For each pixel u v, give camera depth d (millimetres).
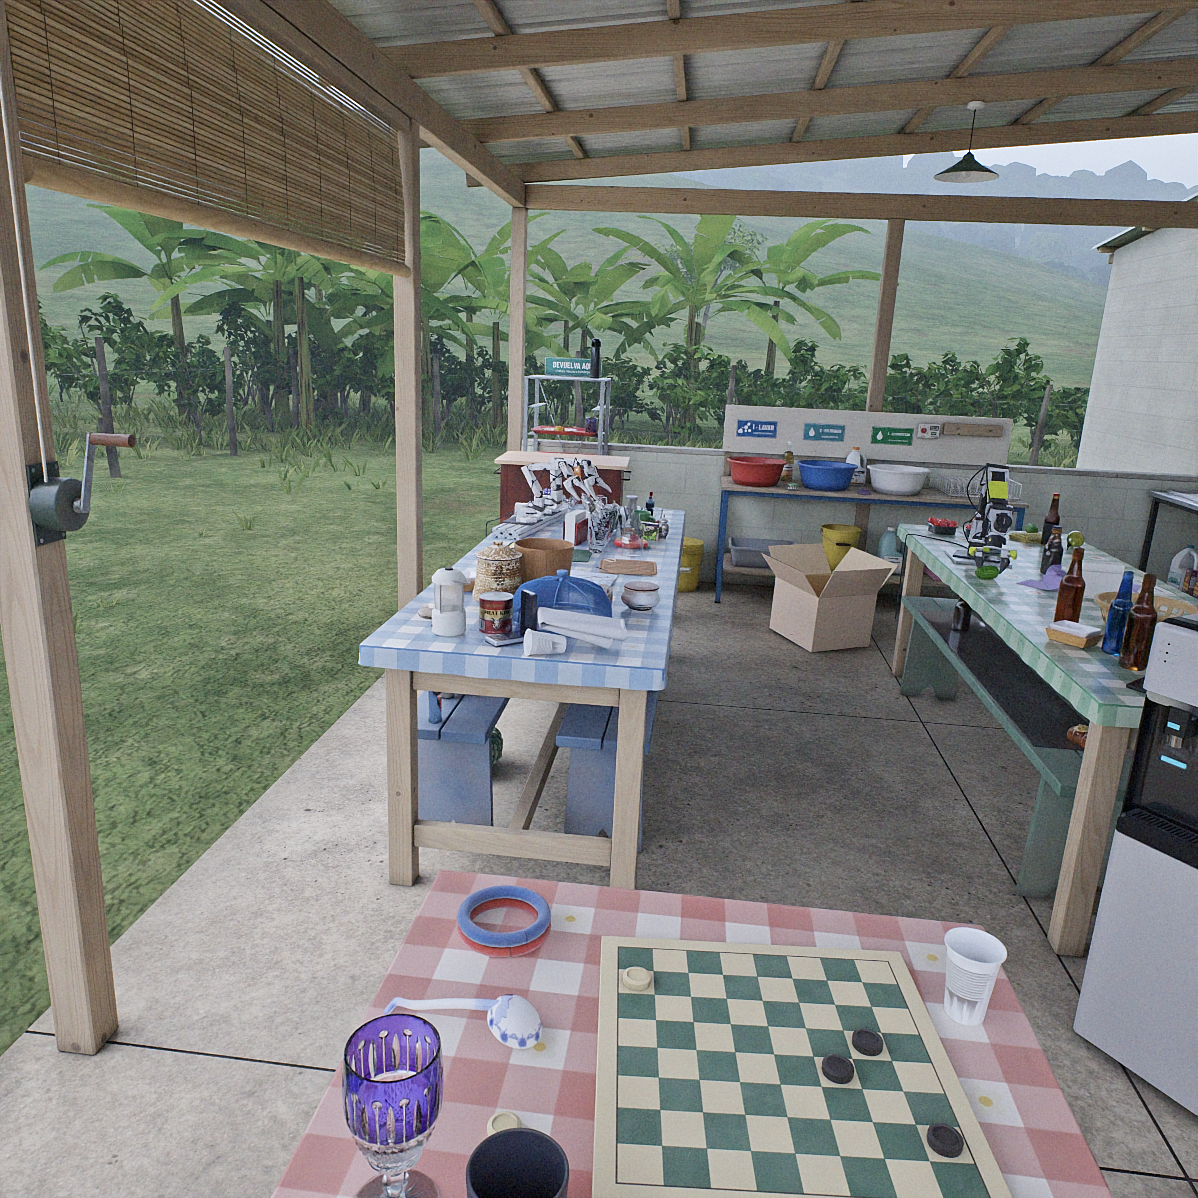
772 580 6239
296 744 3524
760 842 2963
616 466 4917
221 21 2275
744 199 5651
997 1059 1057
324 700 3961
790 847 2941
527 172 5772
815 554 5304
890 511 6030
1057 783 2484
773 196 5628
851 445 5923
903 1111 962
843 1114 955
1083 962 2435
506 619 2510
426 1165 889
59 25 1692
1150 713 1971
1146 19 3835
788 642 5044
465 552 6994
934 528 4273
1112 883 2038
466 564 3294
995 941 1116
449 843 2608
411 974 1155
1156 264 7169
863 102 4432
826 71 4161
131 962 2275
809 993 1135
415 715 2551
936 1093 988
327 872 2693
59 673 1778
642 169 5690
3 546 1689
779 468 5601
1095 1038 2109
